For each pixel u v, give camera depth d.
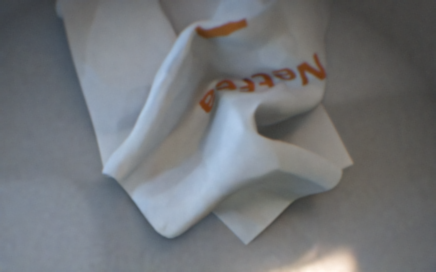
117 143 0.557
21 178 0.551
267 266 0.548
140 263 0.545
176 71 0.496
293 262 0.549
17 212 0.547
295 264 0.549
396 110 0.571
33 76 0.564
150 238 0.548
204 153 0.516
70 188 0.551
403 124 0.570
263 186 0.527
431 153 0.567
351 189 0.560
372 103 0.571
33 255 0.543
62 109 0.561
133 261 0.545
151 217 0.524
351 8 0.583
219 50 0.510
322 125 0.555
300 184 0.517
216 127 0.508
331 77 0.573
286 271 0.548
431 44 0.581
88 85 0.537
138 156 0.499
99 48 0.535
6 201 0.548
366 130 0.568
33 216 0.547
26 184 0.551
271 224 0.553
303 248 0.551
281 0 0.497
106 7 0.527
